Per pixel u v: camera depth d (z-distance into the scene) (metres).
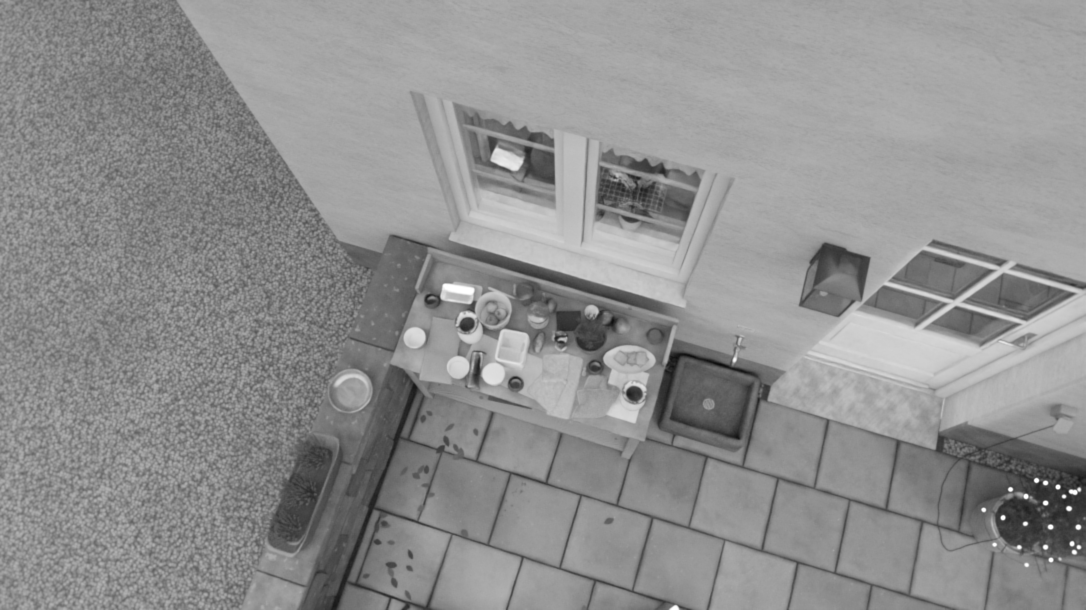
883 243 2.653
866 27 1.776
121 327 4.685
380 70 2.597
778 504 4.345
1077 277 2.472
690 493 4.367
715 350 4.252
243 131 5.082
